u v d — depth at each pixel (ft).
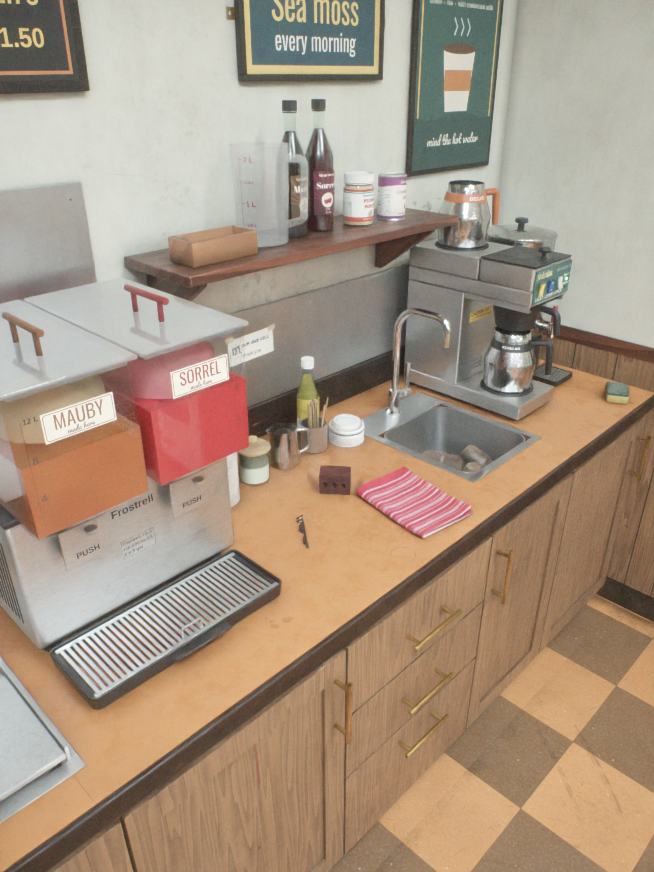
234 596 4.267
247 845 4.407
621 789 6.395
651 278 7.016
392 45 5.949
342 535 4.999
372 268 6.749
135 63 4.396
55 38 3.944
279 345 6.154
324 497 5.443
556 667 7.741
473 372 7.107
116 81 4.349
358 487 5.456
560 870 5.734
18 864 2.890
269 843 4.608
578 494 6.657
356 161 6.109
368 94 5.942
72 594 3.875
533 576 6.587
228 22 4.766
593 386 7.367
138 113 4.526
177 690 3.739
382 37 5.753
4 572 3.766
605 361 7.680
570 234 7.461
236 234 4.653
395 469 5.826
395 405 6.691
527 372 6.607
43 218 4.290
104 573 3.991
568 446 6.185
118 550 4.010
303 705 4.321
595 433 6.408
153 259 4.711
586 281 7.517
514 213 7.839
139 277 4.945
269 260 4.731
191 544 4.424
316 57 5.357
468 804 6.277
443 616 5.331
